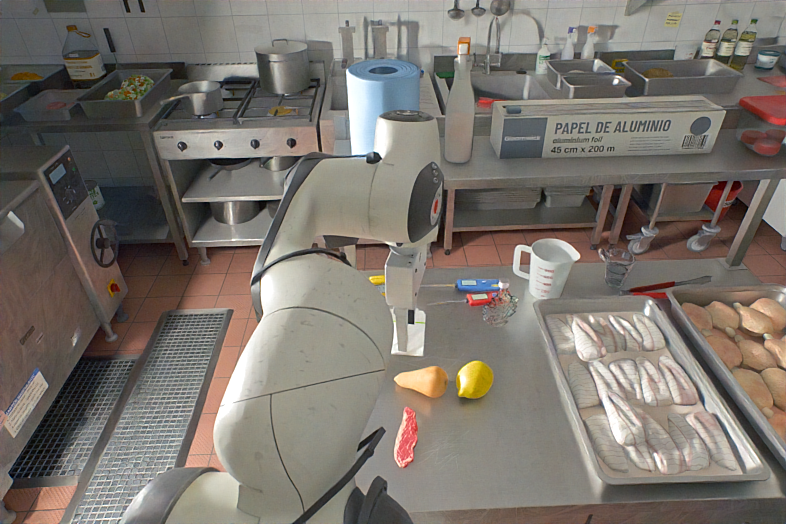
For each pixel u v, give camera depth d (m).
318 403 0.339
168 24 2.993
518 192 3.134
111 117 2.616
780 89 2.829
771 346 1.243
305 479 0.333
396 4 2.978
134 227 3.098
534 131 1.134
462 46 0.993
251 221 3.154
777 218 3.138
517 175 1.107
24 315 1.967
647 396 1.149
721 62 2.917
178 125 2.652
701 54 3.091
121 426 2.193
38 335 2.041
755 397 1.124
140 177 3.545
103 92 2.796
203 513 0.348
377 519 0.341
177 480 0.372
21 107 2.595
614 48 3.167
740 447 1.041
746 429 1.101
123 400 2.300
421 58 3.158
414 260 0.738
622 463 1.023
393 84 1.014
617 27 3.097
